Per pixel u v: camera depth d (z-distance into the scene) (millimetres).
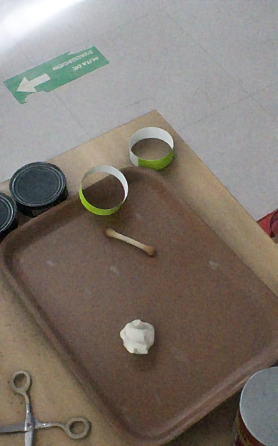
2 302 953
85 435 841
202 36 2373
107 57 2322
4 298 957
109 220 1025
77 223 1023
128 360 896
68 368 895
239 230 1014
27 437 840
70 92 2230
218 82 2242
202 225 996
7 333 926
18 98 2219
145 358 897
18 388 875
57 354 907
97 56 2326
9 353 909
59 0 2503
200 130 2123
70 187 1067
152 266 978
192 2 2480
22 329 929
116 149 1110
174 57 2315
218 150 2075
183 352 901
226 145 2085
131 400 865
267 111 2163
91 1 2496
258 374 779
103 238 1007
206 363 891
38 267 981
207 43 2352
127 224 1020
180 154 1101
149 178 1055
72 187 1067
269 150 2070
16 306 949
